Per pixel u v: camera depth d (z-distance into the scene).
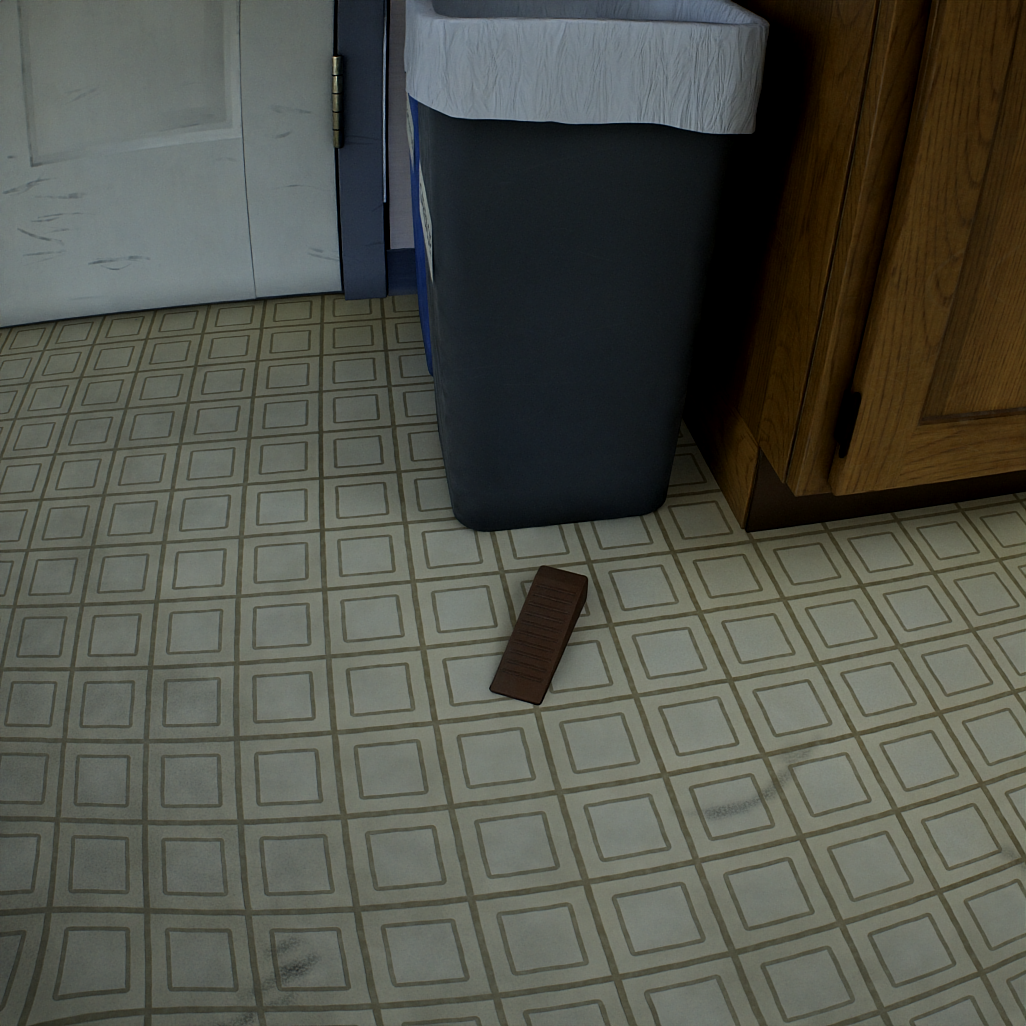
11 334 1.053
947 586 0.862
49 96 0.912
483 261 0.699
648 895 0.579
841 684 0.754
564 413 0.805
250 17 0.955
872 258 0.677
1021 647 0.801
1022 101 0.620
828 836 0.630
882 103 0.607
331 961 0.500
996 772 0.683
